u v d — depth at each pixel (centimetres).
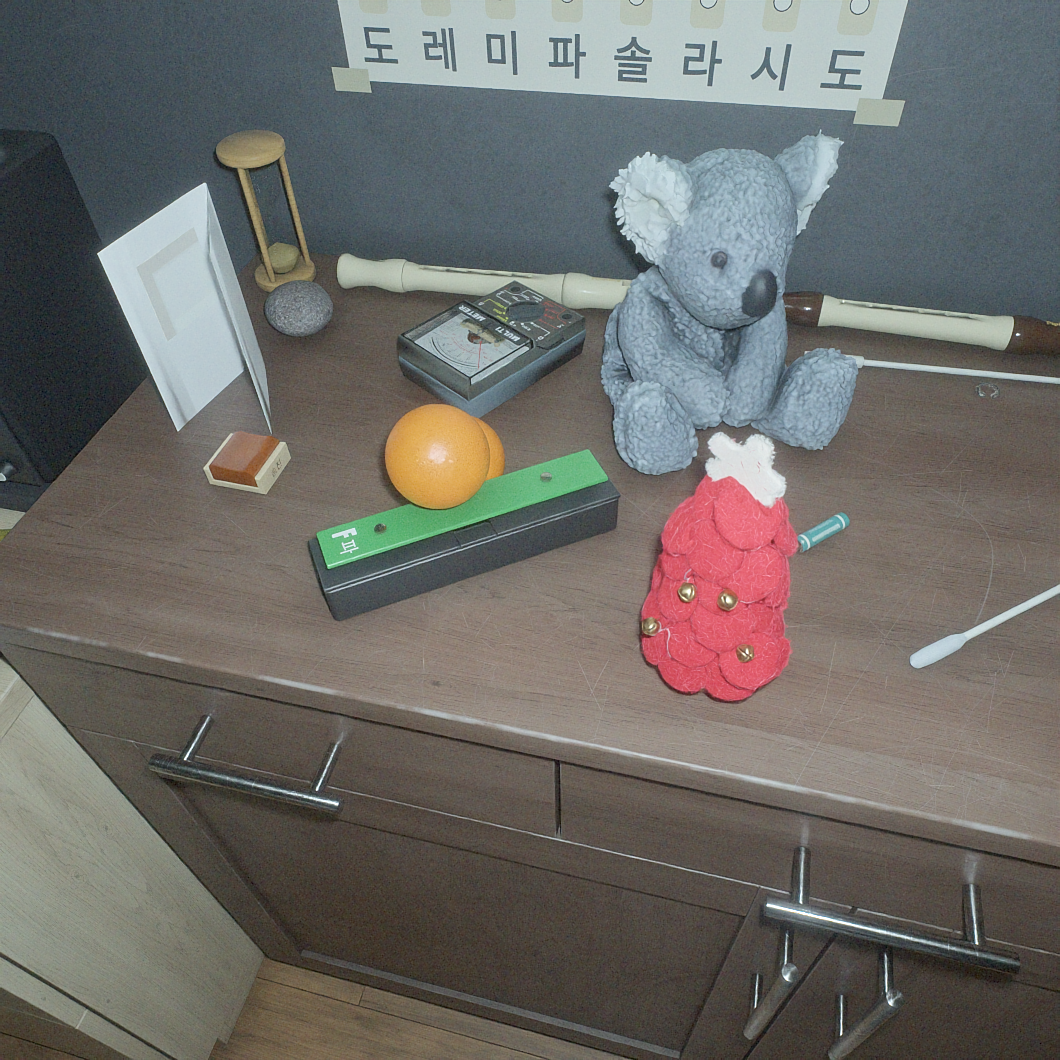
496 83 67.7
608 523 55.5
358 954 102.0
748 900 58.9
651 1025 92.8
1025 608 50.2
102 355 78.0
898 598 51.8
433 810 61.2
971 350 68.2
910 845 47.6
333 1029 113.8
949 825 42.6
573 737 46.2
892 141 63.9
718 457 37.5
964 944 46.8
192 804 75.8
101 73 75.6
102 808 78.7
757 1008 63.6
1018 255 67.7
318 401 66.6
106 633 52.0
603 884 65.6
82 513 59.1
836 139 52.8
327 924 95.2
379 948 97.4
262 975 118.6
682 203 50.7
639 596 52.6
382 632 51.4
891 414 63.3
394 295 76.5
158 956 92.2
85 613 53.1
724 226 51.0
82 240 73.4
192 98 75.2
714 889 59.0
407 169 75.2
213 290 63.7
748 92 63.7
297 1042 112.9
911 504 57.0
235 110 75.1
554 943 79.7
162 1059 97.0
